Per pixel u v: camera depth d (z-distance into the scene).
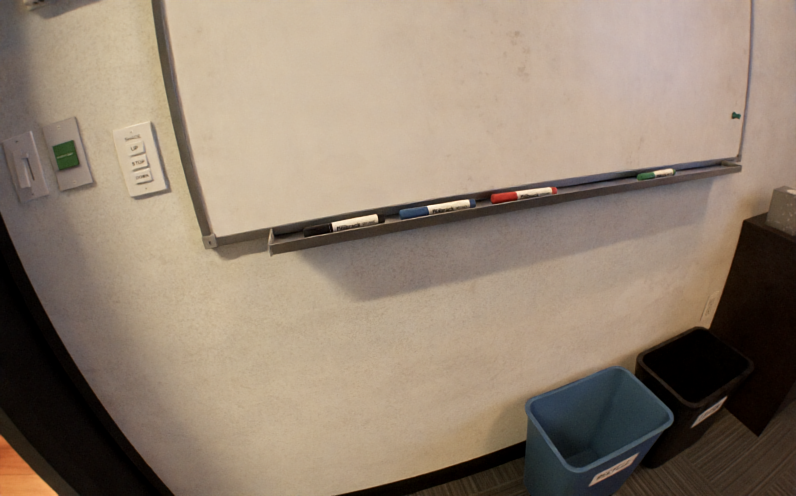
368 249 0.683
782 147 0.926
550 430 0.996
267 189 0.582
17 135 0.434
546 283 0.830
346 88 0.551
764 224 0.935
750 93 0.789
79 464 0.538
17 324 0.484
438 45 0.556
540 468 0.880
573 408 0.988
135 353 0.642
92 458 0.585
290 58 0.511
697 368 1.066
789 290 0.839
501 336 0.859
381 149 0.604
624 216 0.818
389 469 0.975
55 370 0.560
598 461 0.718
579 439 1.066
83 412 0.609
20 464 1.030
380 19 0.519
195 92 0.493
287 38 0.498
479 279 0.774
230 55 0.486
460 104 0.605
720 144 0.807
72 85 0.439
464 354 0.851
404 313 0.760
